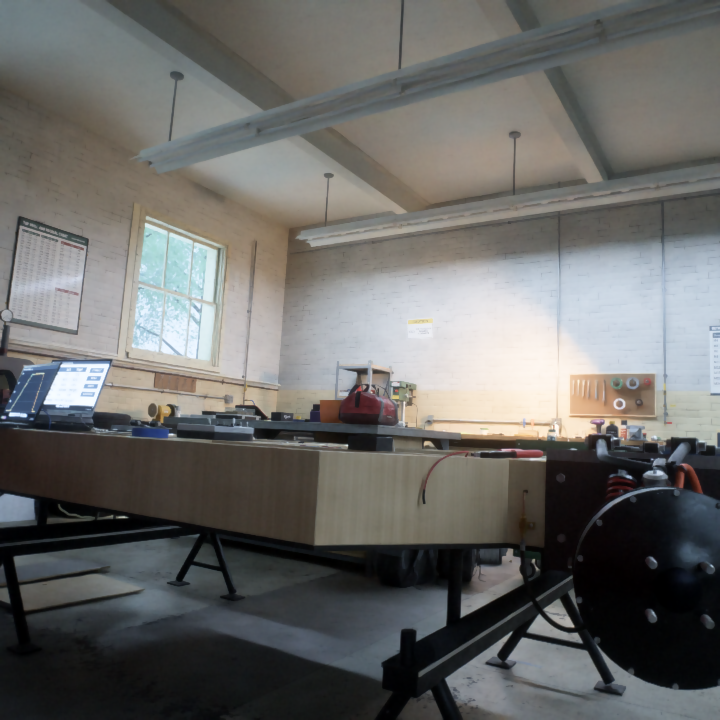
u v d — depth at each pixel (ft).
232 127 14.517
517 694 6.436
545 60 11.478
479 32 14.357
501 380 22.471
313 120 14.120
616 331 20.561
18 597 7.048
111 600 9.096
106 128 20.005
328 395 26.471
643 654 2.776
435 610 9.605
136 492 4.979
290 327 28.108
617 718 5.927
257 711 5.720
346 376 26.110
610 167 20.768
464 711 5.961
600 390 20.502
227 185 24.262
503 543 4.503
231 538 13.667
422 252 24.965
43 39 15.379
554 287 21.890
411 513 4.263
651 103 16.829
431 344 24.186
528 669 7.194
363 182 20.896
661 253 20.126
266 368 27.421
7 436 6.132
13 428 6.097
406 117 18.418
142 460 4.992
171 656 6.992
